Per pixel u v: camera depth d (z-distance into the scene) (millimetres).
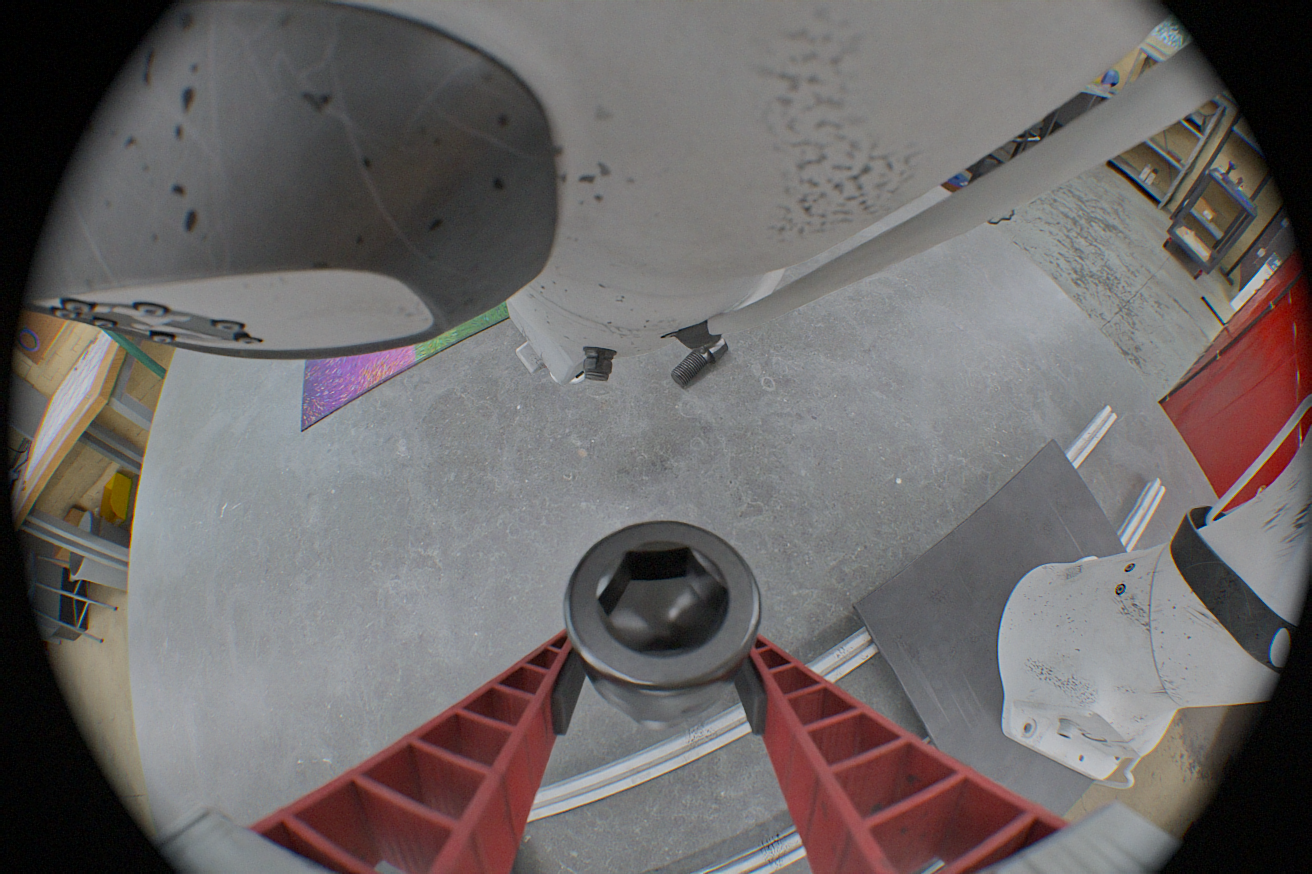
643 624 69
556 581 339
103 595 1104
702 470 377
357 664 305
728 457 381
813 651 298
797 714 55
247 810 213
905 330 437
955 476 353
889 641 272
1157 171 2031
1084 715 158
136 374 1040
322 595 336
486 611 328
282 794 231
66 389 639
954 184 1743
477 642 316
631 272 78
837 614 310
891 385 404
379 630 321
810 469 369
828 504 353
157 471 432
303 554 357
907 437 376
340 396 450
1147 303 1567
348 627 321
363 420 432
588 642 54
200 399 495
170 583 338
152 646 291
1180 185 1965
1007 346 420
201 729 250
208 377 518
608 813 247
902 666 262
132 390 1063
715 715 282
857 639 281
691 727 278
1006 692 235
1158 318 1510
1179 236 1684
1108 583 179
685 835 236
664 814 246
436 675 302
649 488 372
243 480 407
